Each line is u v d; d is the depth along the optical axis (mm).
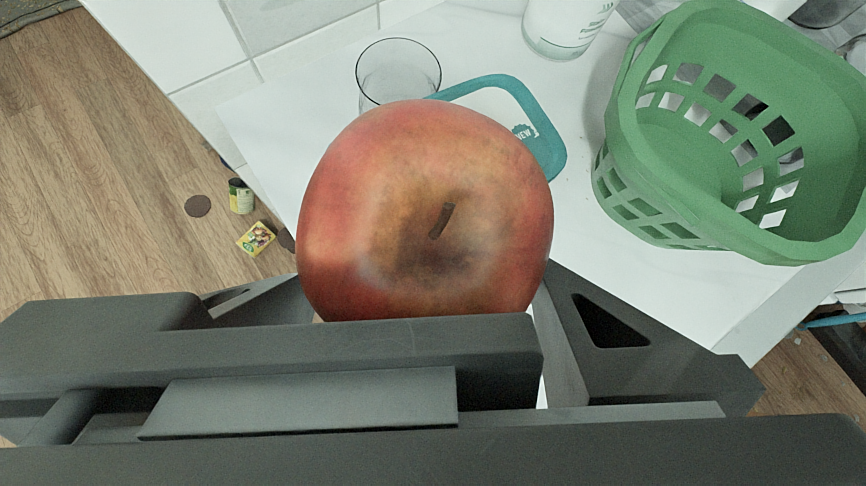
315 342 52
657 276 402
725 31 357
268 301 89
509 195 79
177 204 1289
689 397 69
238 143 401
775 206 362
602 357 76
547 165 293
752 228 279
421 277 79
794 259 277
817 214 319
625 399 70
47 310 63
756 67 365
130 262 1224
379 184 76
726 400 70
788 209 347
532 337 51
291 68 427
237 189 1200
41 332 58
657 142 444
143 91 1392
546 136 299
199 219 1282
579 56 469
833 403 1302
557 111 448
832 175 332
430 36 461
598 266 399
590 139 441
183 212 1284
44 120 1329
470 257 80
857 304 1240
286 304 98
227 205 1304
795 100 365
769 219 433
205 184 1317
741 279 409
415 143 77
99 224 1248
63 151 1304
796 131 373
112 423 59
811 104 359
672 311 392
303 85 427
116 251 1229
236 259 1256
